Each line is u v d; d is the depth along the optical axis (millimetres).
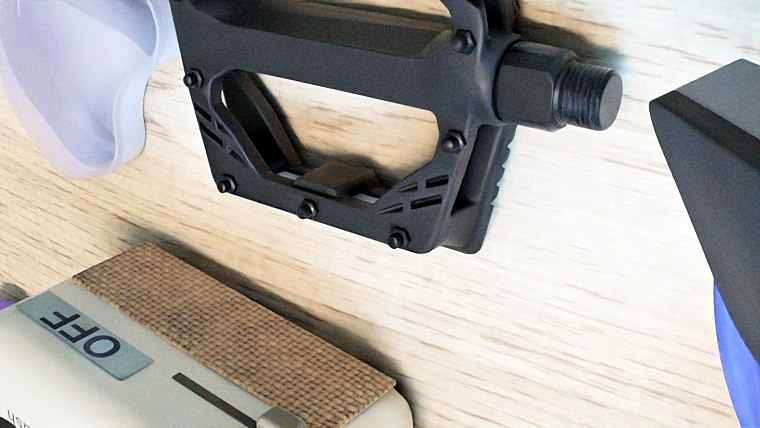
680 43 205
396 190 237
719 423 232
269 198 265
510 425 274
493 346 267
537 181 240
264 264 313
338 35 236
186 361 281
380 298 287
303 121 280
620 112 220
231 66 256
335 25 240
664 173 218
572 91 203
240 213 311
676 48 206
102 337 285
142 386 269
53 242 388
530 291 253
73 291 304
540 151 236
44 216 385
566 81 203
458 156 222
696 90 60
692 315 227
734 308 68
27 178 383
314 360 287
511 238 251
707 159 55
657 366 238
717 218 60
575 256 241
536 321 255
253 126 280
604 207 231
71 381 269
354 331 299
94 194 358
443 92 217
